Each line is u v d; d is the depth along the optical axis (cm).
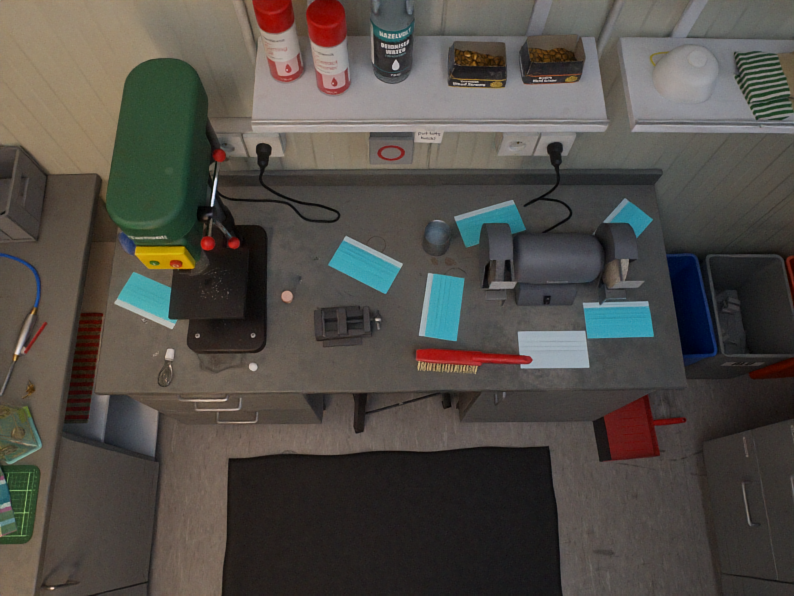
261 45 120.7
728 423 240.0
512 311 164.0
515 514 227.9
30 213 159.4
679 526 227.6
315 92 117.3
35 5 114.1
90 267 204.2
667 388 158.7
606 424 239.0
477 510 228.3
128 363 158.3
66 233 164.3
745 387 244.7
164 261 114.7
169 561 222.0
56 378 151.8
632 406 241.5
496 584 220.1
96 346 195.2
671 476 233.4
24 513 141.2
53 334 155.4
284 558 222.3
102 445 182.2
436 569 221.7
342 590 219.0
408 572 221.2
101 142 156.6
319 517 226.9
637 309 164.2
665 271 168.1
